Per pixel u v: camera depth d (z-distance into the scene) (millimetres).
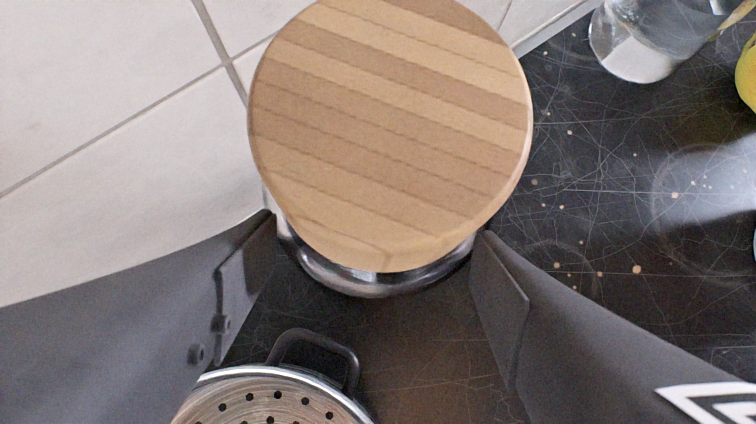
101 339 54
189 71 158
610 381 57
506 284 89
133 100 153
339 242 88
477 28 96
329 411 249
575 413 59
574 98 351
